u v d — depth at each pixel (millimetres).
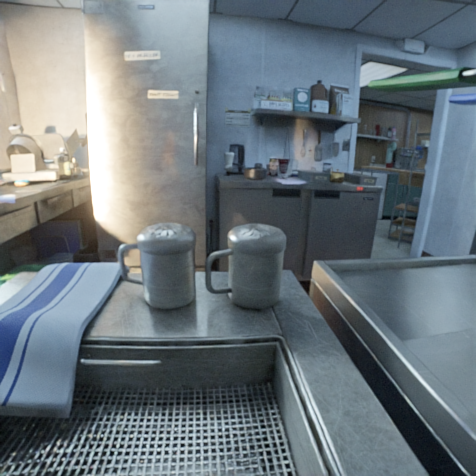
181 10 1289
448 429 169
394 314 319
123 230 1635
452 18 1789
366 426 175
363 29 2060
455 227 2410
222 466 247
